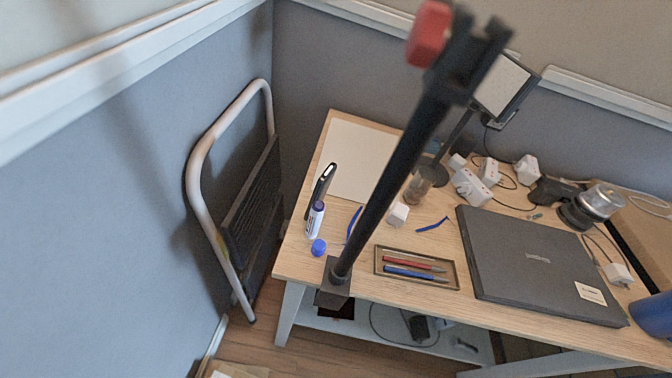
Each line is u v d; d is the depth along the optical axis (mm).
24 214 212
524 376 811
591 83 637
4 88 173
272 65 721
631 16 540
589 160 803
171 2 305
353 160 652
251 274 781
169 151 377
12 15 173
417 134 201
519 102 472
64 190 240
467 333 998
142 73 281
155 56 293
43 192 222
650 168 794
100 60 225
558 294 507
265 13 583
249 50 553
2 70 175
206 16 353
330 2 583
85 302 300
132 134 301
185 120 395
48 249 240
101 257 305
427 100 184
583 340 487
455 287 478
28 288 232
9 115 174
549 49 603
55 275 254
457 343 928
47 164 219
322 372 983
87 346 322
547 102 692
